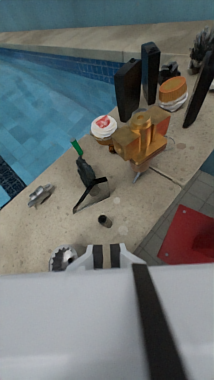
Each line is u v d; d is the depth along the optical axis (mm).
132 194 247
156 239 941
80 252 187
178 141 278
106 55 639
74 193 279
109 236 222
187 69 389
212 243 639
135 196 244
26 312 52
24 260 237
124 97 279
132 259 95
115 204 246
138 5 623
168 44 490
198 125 285
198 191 1026
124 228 222
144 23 656
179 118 307
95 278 68
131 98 302
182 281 64
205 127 279
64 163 328
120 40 621
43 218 268
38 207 284
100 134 293
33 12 1122
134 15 661
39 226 262
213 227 884
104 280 66
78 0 795
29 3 1080
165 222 979
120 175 273
